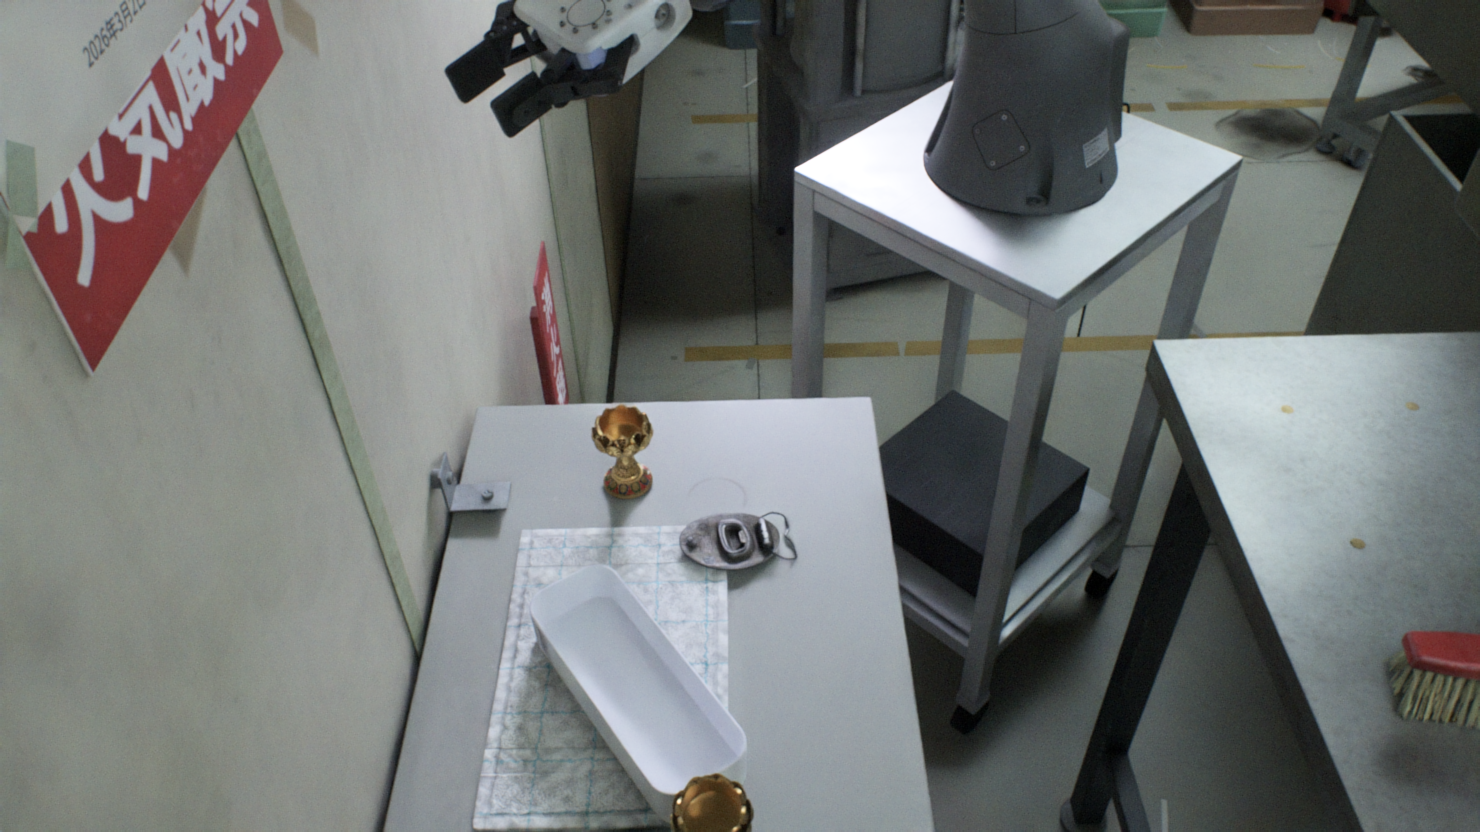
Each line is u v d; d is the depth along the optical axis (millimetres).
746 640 950
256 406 668
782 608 973
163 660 555
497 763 868
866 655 937
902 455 1891
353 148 849
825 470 1089
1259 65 3507
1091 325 2630
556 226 1773
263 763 665
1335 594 971
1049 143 1368
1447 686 866
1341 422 1120
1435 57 1705
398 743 920
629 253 2875
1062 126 1357
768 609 973
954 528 1774
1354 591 973
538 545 1023
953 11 2352
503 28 864
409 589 954
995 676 1957
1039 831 1756
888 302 2708
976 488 1834
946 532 1771
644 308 2712
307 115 759
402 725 932
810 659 935
